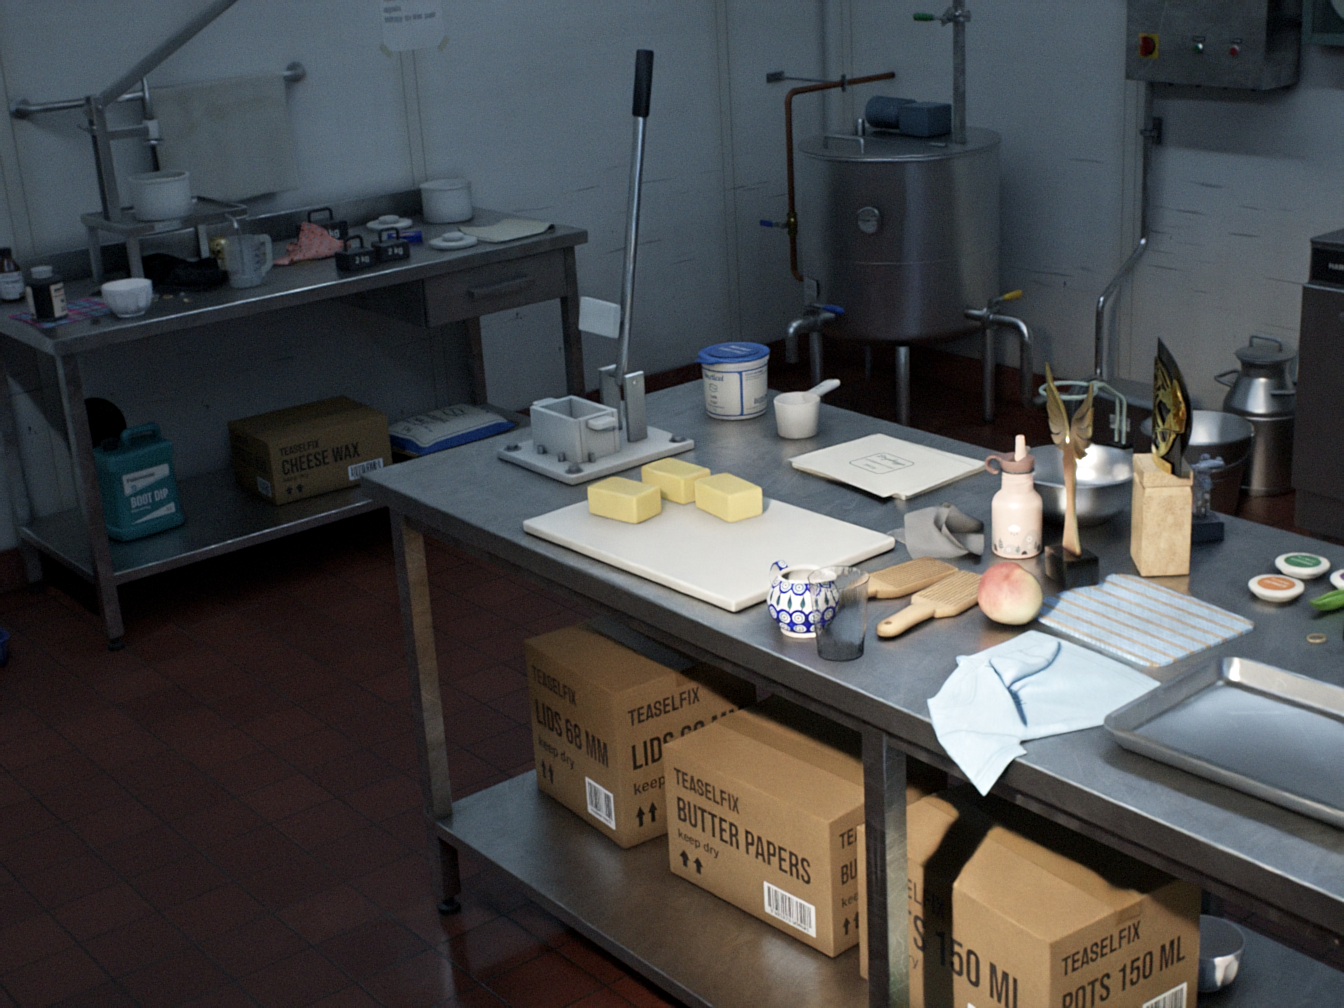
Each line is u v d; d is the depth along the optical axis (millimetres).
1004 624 2434
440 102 5630
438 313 5050
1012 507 2621
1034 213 5994
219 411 5401
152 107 4991
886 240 5598
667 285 6353
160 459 4865
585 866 3192
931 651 2367
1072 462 2495
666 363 6429
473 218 5519
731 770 2983
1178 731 2122
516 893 3500
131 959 3360
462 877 3565
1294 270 5300
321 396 5603
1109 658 2319
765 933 2968
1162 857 2011
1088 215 5825
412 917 3441
